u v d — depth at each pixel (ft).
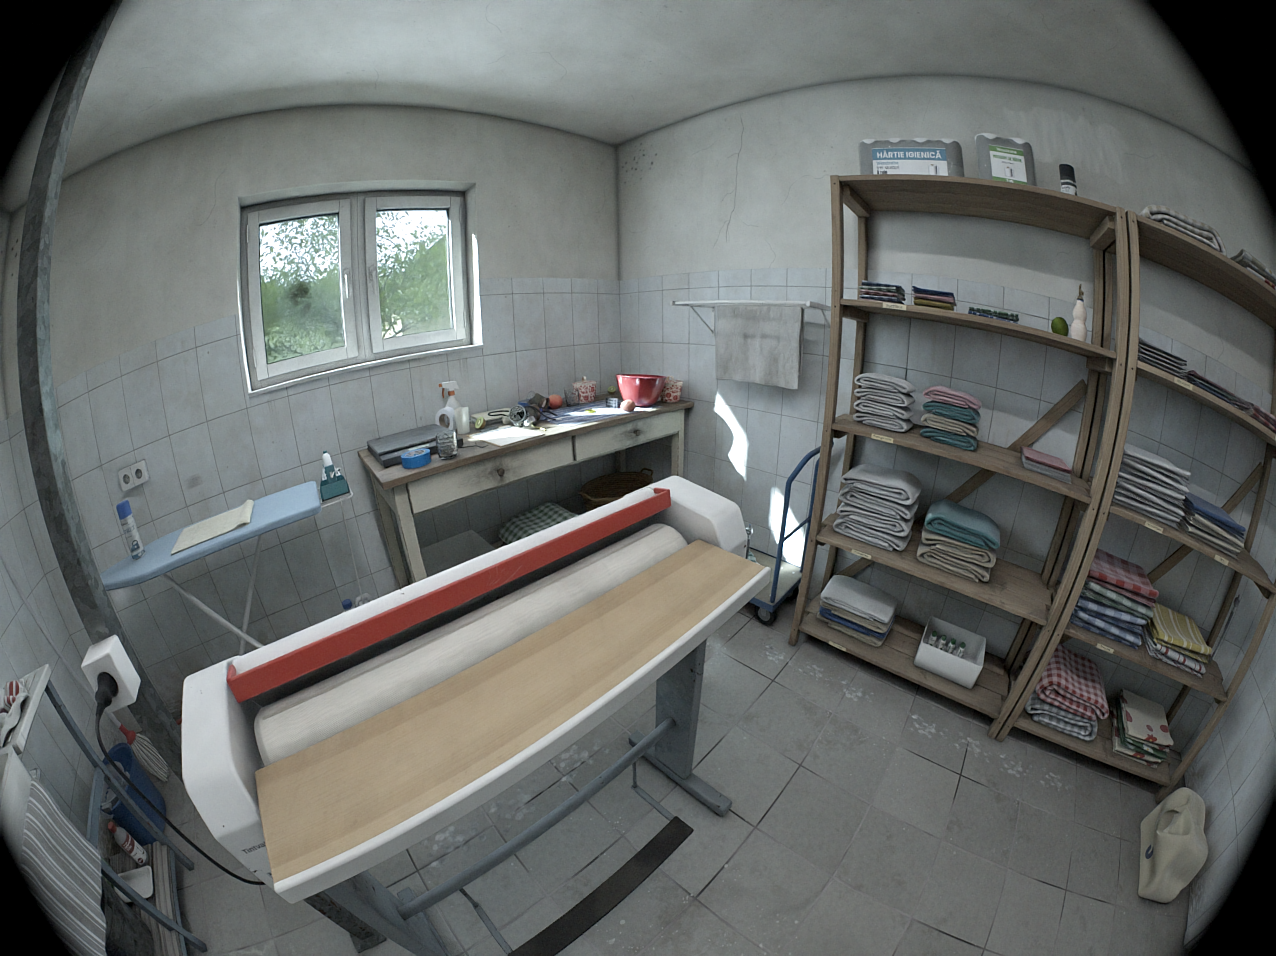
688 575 2.393
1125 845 1.368
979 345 3.992
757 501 7.398
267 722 1.209
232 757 0.916
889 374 5.077
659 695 3.809
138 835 1.488
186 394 3.381
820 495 5.101
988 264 3.535
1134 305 1.646
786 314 5.553
